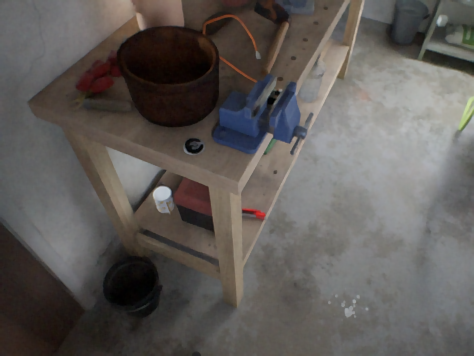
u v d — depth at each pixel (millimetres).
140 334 1539
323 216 1935
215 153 907
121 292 1576
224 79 1078
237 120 902
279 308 1636
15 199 1050
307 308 1643
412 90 2600
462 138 2342
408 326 1621
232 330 1569
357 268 1771
